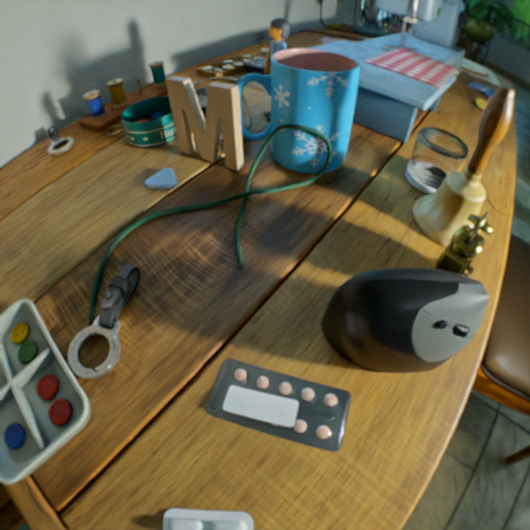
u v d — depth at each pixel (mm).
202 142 354
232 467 179
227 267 273
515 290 559
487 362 500
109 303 233
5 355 221
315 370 214
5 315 237
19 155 469
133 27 490
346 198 319
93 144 433
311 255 275
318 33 825
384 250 274
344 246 279
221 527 151
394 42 520
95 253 294
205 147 358
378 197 318
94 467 179
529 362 462
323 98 271
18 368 219
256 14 692
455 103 491
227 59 600
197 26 595
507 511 593
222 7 605
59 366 217
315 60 313
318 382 209
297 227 297
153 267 278
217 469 178
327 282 257
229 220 308
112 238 311
